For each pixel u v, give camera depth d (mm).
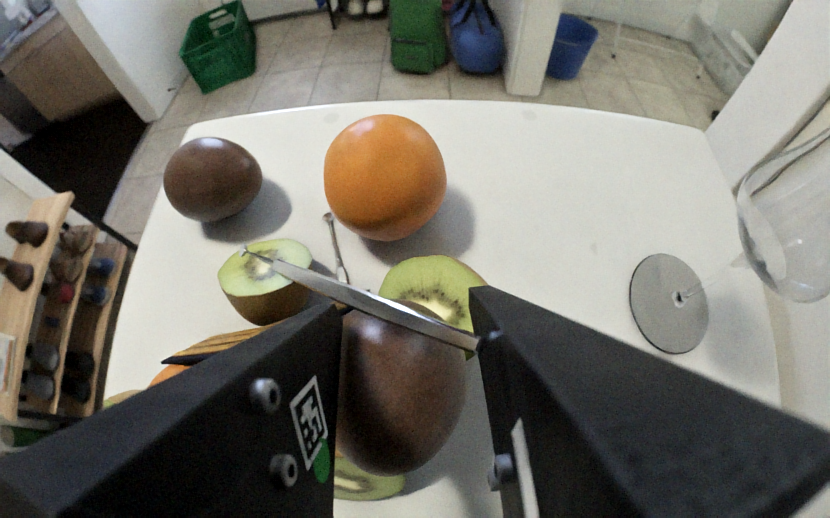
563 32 1396
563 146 232
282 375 63
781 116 178
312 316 89
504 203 216
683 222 201
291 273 129
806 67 130
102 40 1042
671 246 194
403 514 147
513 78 1342
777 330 207
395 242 210
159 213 238
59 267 937
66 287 888
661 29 1662
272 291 152
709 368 159
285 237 217
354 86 1514
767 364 151
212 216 197
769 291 223
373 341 107
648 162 223
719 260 186
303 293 171
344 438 93
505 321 61
